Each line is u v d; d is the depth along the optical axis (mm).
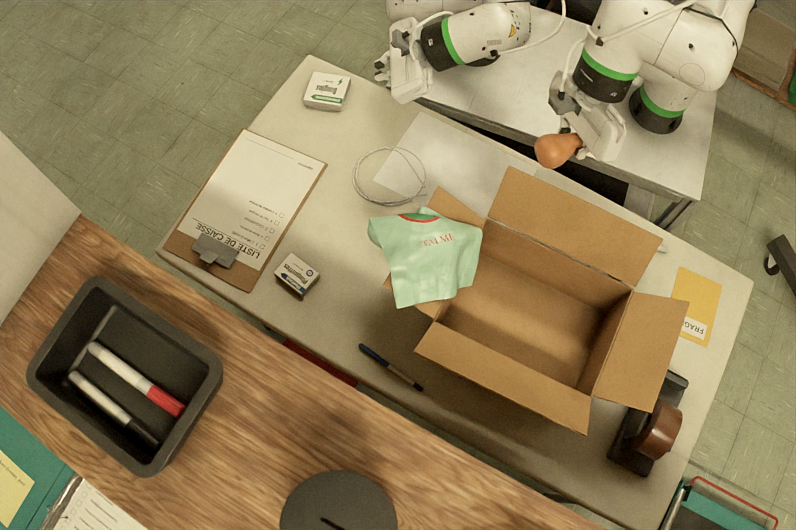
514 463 1085
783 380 1852
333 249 1240
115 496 598
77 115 2267
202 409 616
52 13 2494
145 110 2263
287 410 634
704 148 1495
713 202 2098
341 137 1337
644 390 922
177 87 2300
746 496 1718
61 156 2197
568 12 2156
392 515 498
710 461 1765
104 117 2258
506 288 1201
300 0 2458
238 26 2410
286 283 1202
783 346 1896
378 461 614
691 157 1484
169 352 653
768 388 1844
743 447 1776
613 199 1823
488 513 593
